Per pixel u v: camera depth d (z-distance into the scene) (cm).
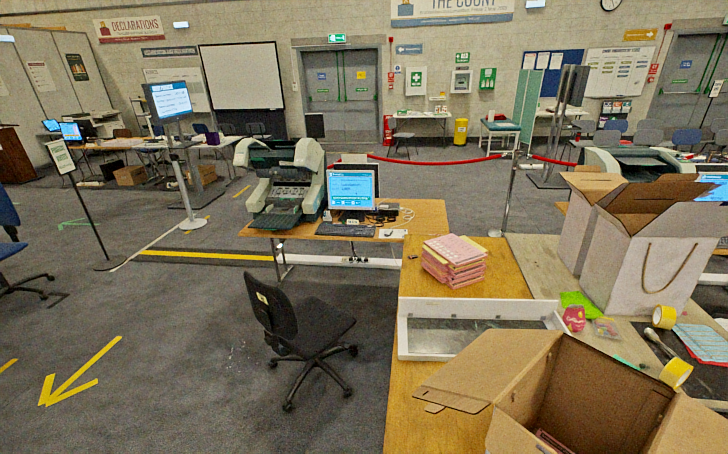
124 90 884.0
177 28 795.8
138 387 224.4
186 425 199.4
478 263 181.6
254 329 269.6
